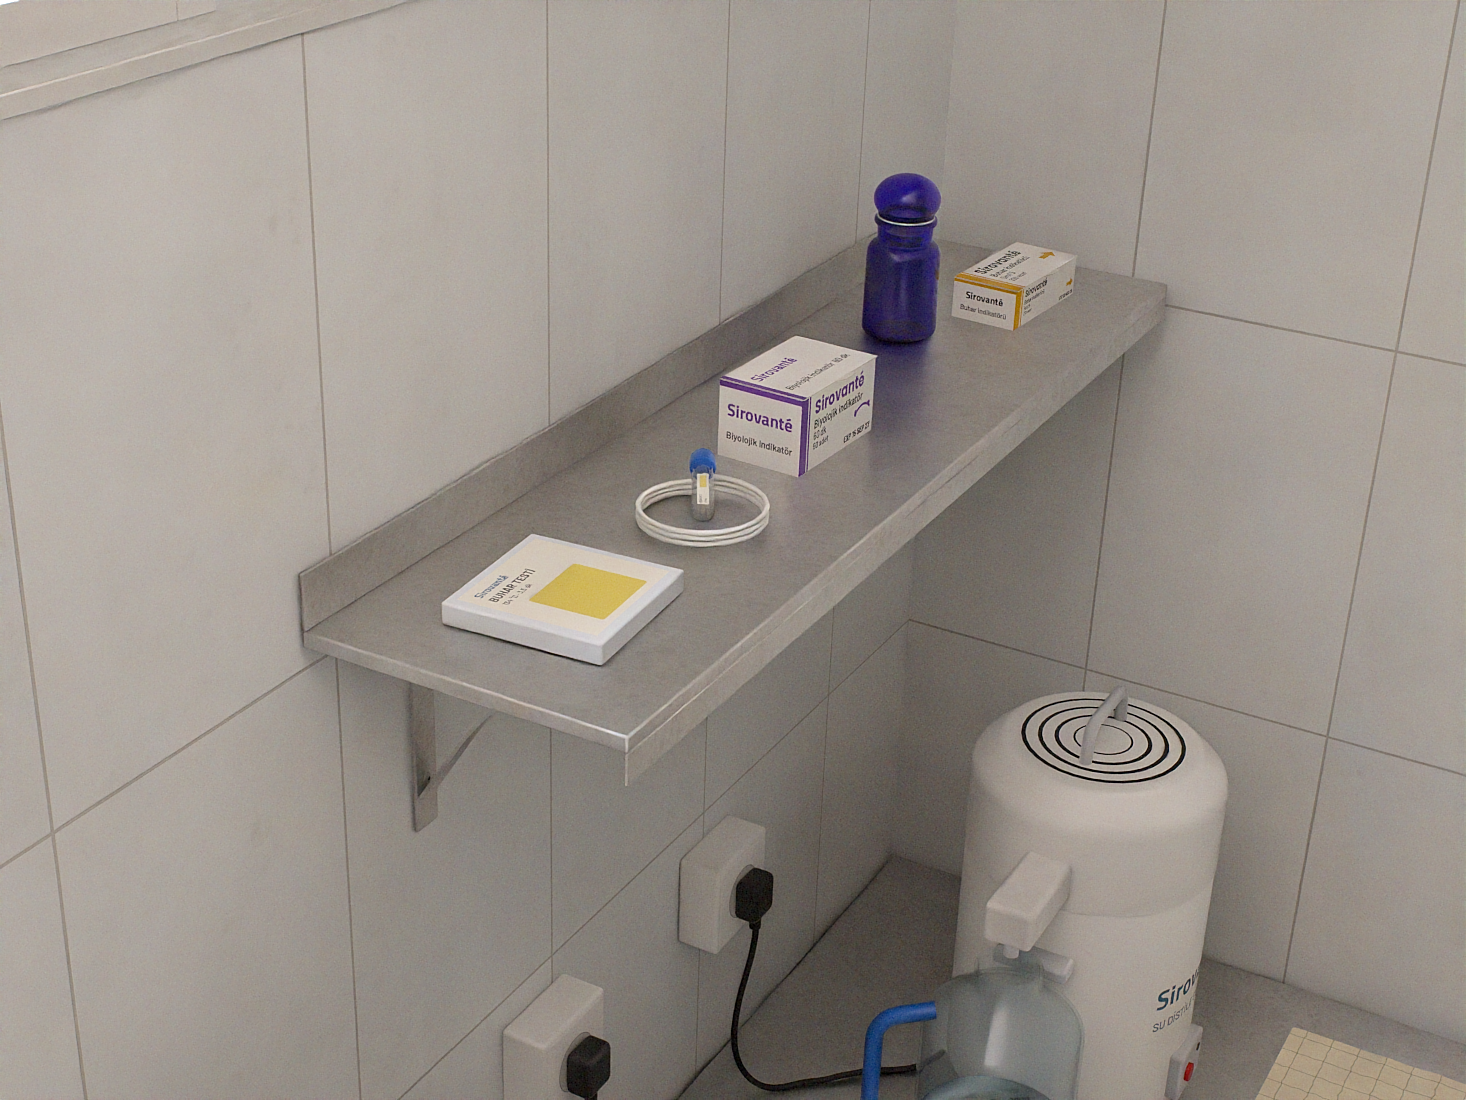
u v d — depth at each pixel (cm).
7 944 120.3
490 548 148.0
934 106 205.1
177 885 132.4
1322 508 204.8
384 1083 159.9
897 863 243.0
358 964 152.7
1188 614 216.0
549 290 153.2
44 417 113.0
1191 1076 212.0
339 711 143.1
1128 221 203.5
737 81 169.9
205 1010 138.1
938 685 234.0
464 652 135.0
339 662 141.7
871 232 199.4
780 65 175.6
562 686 131.6
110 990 129.2
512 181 145.7
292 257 127.5
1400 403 197.2
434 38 134.3
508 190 145.6
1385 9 185.0
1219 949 229.0
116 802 125.5
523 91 144.3
